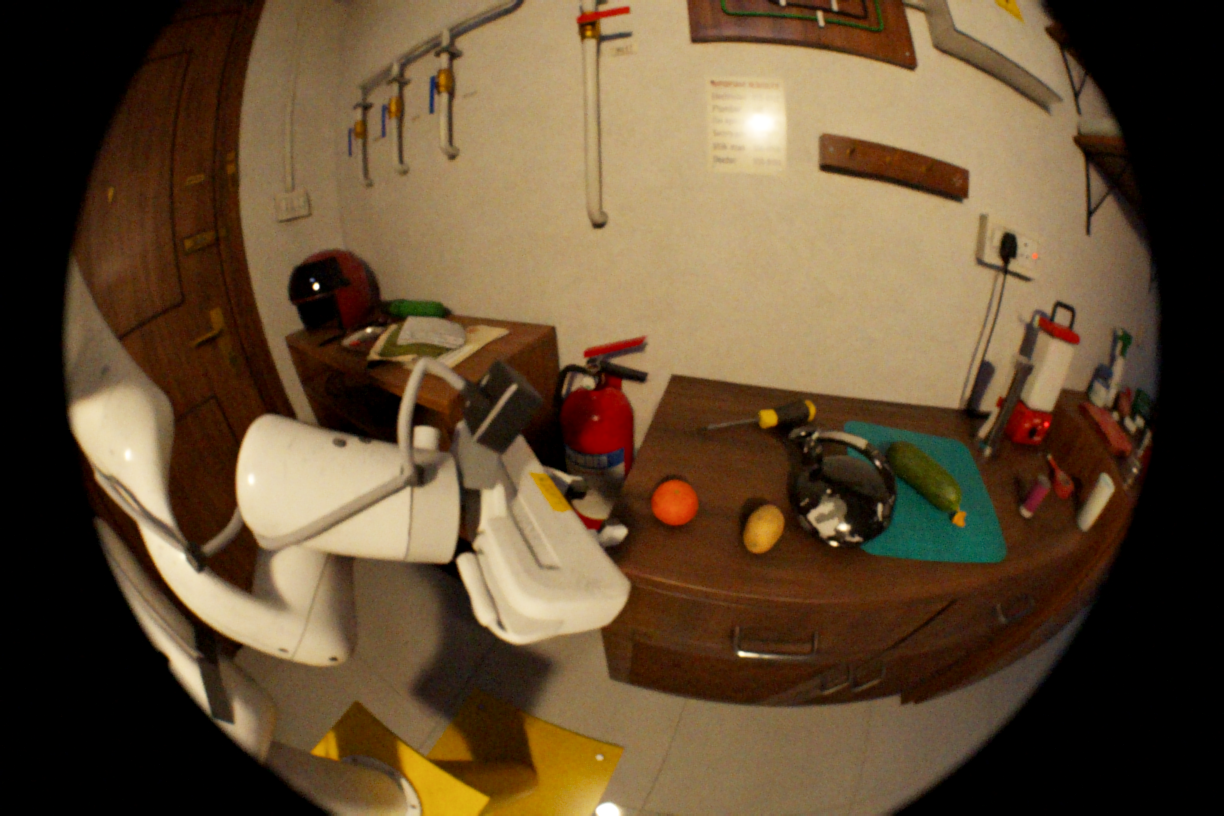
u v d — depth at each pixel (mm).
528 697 544
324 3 418
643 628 332
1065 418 201
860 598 197
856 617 204
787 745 319
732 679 361
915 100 290
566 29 444
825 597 211
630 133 499
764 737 368
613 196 555
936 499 250
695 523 323
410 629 678
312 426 134
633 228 565
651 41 415
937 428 396
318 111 646
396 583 830
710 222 515
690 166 489
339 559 134
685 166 492
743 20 335
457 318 754
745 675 343
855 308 472
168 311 313
